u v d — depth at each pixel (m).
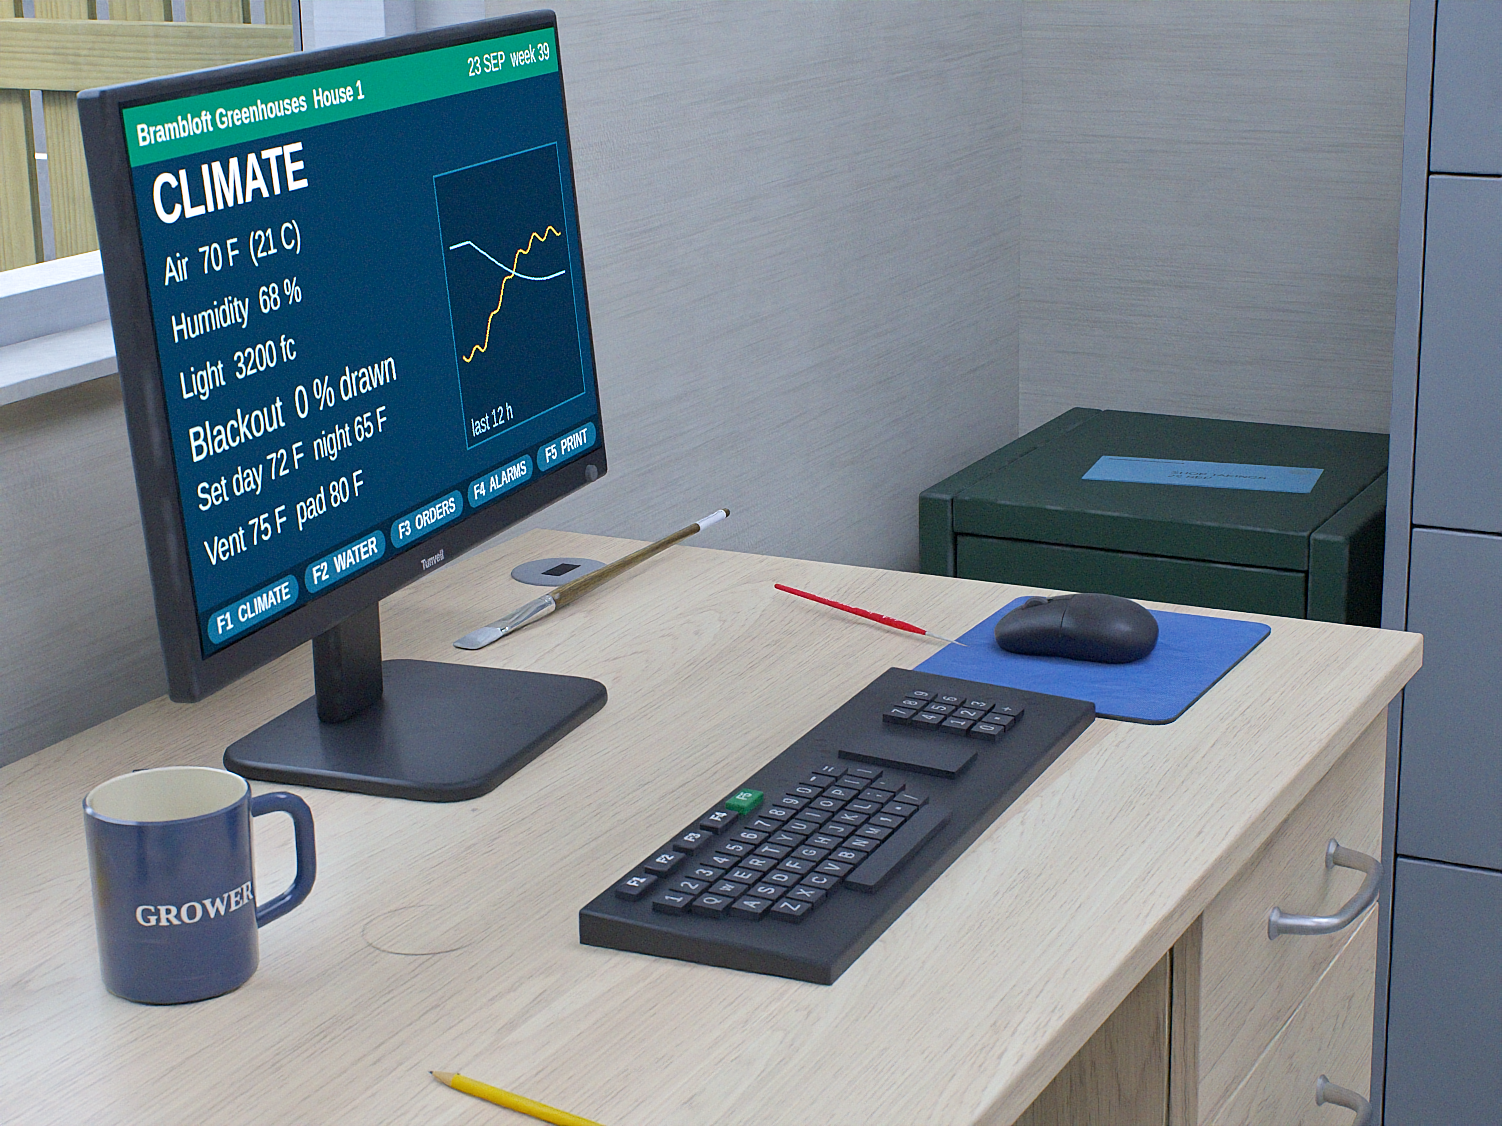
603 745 1.710
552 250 1.858
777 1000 1.343
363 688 1.743
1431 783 2.543
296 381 1.552
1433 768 2.538
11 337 1.840
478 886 1.491
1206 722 1.733
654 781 1.646
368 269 1.628
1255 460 3.002
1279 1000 1.744
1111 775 1.643
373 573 1.633
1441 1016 2.594
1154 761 1.665
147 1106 1.245
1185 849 1.526
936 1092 1.245
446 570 2.106
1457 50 2.370
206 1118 1.233
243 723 1.763
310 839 1.402
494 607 2.007
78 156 3.669
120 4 3.575
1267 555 2.732
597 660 1.879
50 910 1.469
